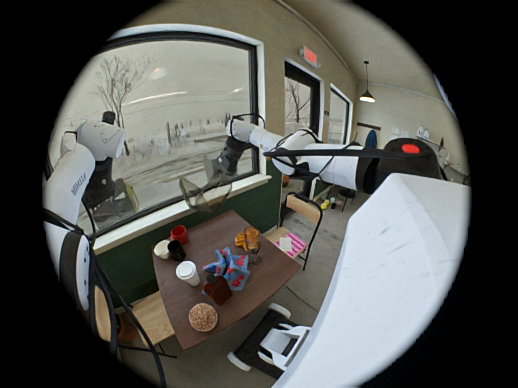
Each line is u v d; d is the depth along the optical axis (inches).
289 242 43.33
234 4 13.41
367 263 2.01
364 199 96.66
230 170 22.77
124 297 25.72
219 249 28.58
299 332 10.88
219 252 25.28
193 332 12.83
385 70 44.08
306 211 41.06
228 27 18.51
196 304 17.29
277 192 60.93
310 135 12.62
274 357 8.96
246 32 21.91
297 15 23.33
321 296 39.39
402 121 69.37
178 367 15.02
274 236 46.38
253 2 14.72
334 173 9.43
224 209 44.75
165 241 26.88
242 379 15.28
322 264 52.11
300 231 71.62
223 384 13.02
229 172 22.66
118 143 6.30
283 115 45.53
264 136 15.98
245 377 15.98
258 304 18.06
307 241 64.96
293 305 38.06
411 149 4.15
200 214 39.19
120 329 14.83
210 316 14.36
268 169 51.43
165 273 21.71
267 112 40.53
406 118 64.45
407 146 4.45
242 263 25.42
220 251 26.95
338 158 8.84
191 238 31.14
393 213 2.24
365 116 99.71
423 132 51.90
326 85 56.29
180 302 17.05
